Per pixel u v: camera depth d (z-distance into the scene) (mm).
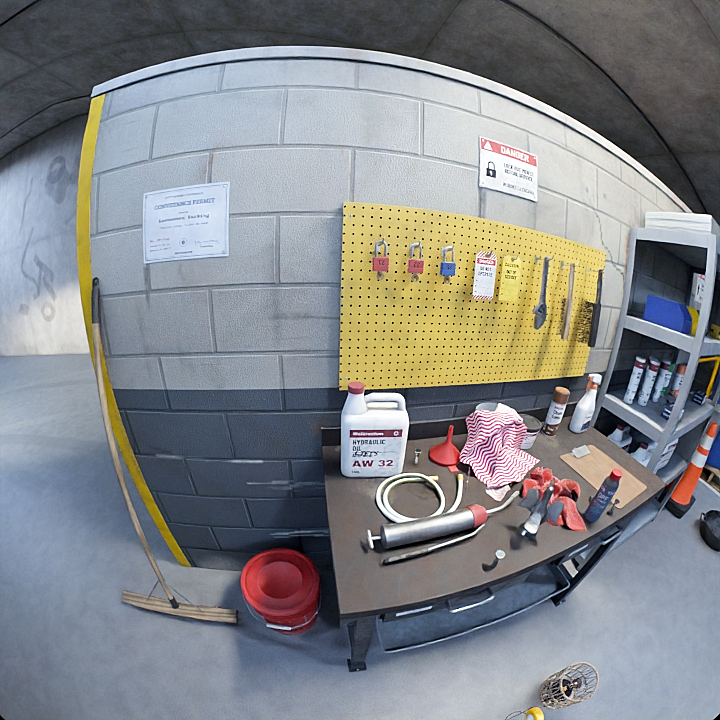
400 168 725
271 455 973
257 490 1019
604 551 774
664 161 1468
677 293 1098
